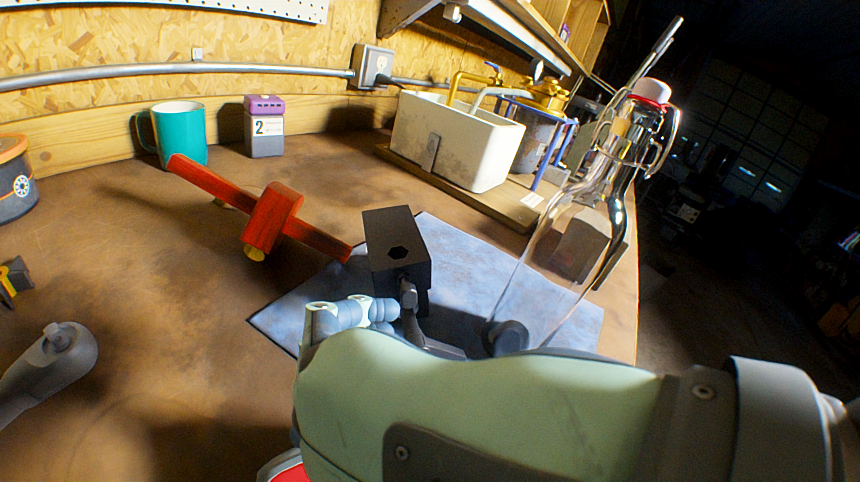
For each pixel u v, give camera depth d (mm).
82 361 132
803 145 5609
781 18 3444
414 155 589
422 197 513
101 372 150
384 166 592
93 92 307
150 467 121
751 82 6151
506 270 387
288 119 594
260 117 451
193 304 225
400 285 221
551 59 1115
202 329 210
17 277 155
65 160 300
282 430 169
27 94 231
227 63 442
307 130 647
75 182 298
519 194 601
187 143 369
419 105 545
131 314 195
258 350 212
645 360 1526
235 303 240
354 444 56
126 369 161
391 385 58
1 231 191
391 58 690
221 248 290
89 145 322
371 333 72
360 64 651
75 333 138
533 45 911
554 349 60
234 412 168
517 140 561
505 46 846
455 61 982
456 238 424
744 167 6964
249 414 171
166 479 120
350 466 58
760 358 1748
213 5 365
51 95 260
